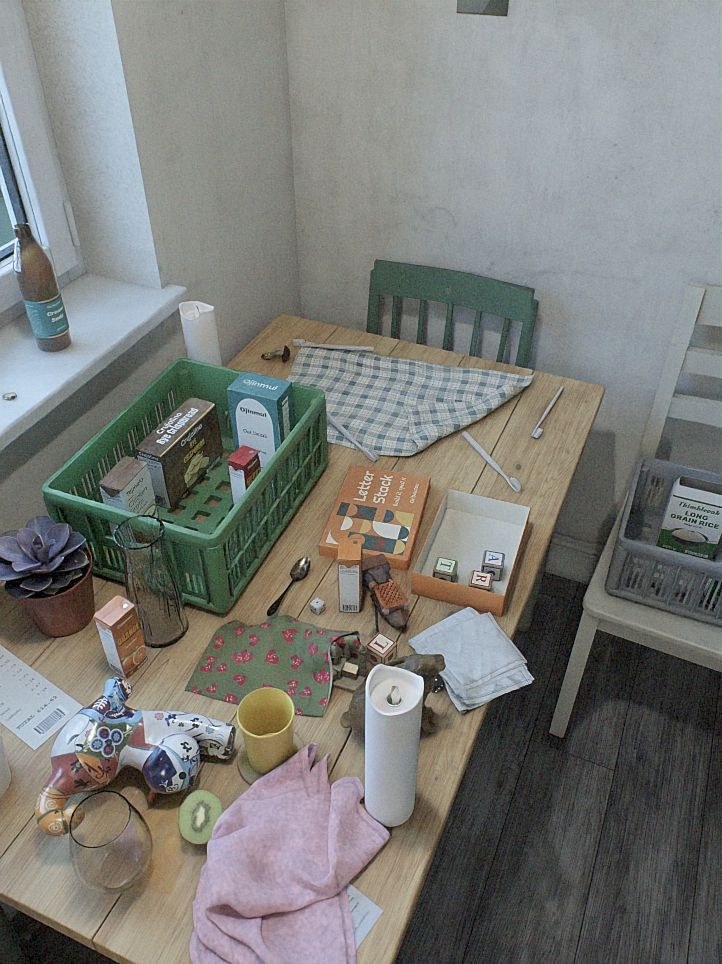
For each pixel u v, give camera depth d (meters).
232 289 1.812
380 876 0.972
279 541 1.393
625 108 1.569
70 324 1.468
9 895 0.957
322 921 0.931
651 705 2.013
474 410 1.651
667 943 1.609
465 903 1.661
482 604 1.264
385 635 1.200
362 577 1.296
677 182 1.609
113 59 1.319
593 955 1.592
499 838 1.761
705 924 1.636
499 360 1.907
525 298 1.796
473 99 1.670
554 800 1.826
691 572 1.565
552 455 1.572
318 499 1.474
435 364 1.812
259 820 0.989
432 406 1.688
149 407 1.452
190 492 1.483
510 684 1.169
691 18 1.446
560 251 1.784
